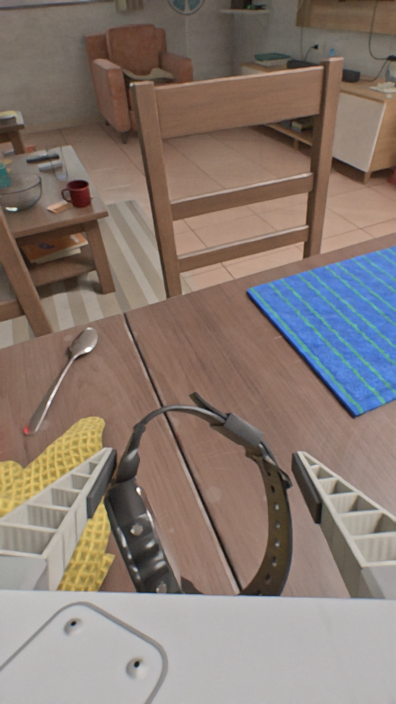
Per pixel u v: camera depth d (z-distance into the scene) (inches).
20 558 3.16
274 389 13.81
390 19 91.11
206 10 147.87
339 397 13.28
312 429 12.52
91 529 10.09
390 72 88.13
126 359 15.27
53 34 134.22
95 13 135.10
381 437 12.17
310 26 115.33
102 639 2.13
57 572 3.51
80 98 150.09
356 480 11.17
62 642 2.11
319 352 14.79
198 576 9.54
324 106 27.85
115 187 104.59
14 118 81.93
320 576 9.42
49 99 146.19
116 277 71.42
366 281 18.04
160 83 128.41
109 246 80.16
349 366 14.19
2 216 24.17
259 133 135.38
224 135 135.56
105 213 55.83
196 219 87.89
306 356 14.66
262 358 14.96
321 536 10.10
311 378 14.10
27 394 14.17
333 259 19.92
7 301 27.71
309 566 9.59
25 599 2.38
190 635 2.16
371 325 15.78
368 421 12.63
